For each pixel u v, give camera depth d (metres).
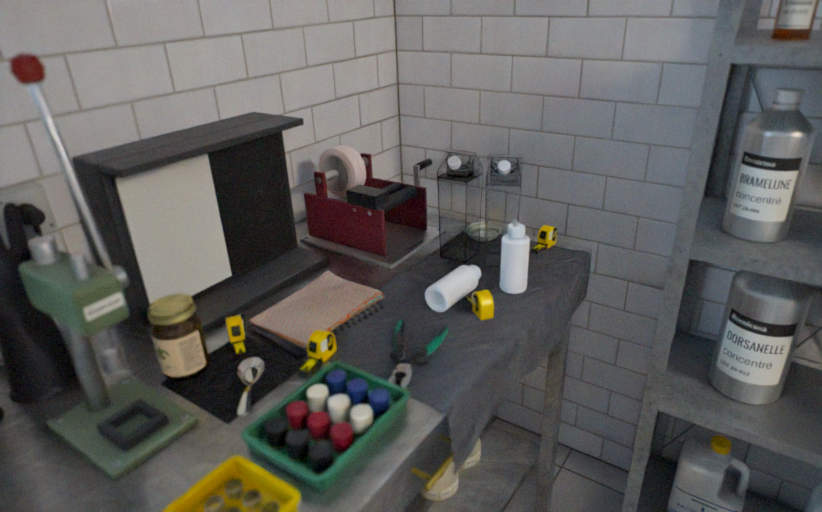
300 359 1.008
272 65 1.390
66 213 1.069
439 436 0.948
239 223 1.220
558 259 1.331
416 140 1.869
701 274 1.489
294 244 1.385
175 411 0.877
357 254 1.368
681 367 1.436
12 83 0.949
